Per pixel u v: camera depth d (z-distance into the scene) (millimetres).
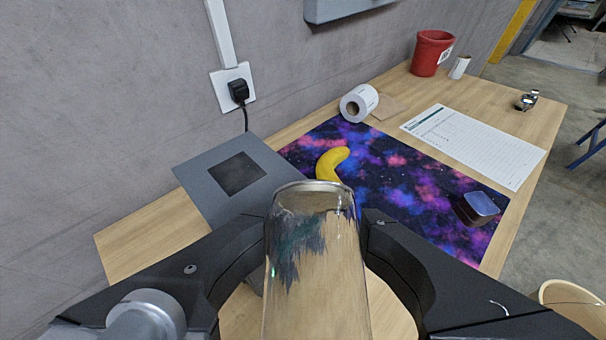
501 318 59
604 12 4263
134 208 435
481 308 62
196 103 410
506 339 54
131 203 426
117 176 381
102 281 474
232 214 262
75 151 322
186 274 73
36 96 268
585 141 1993
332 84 673
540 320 59
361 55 699
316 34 523
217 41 367
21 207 314
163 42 326
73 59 273
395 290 98
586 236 1376
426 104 699
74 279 427
